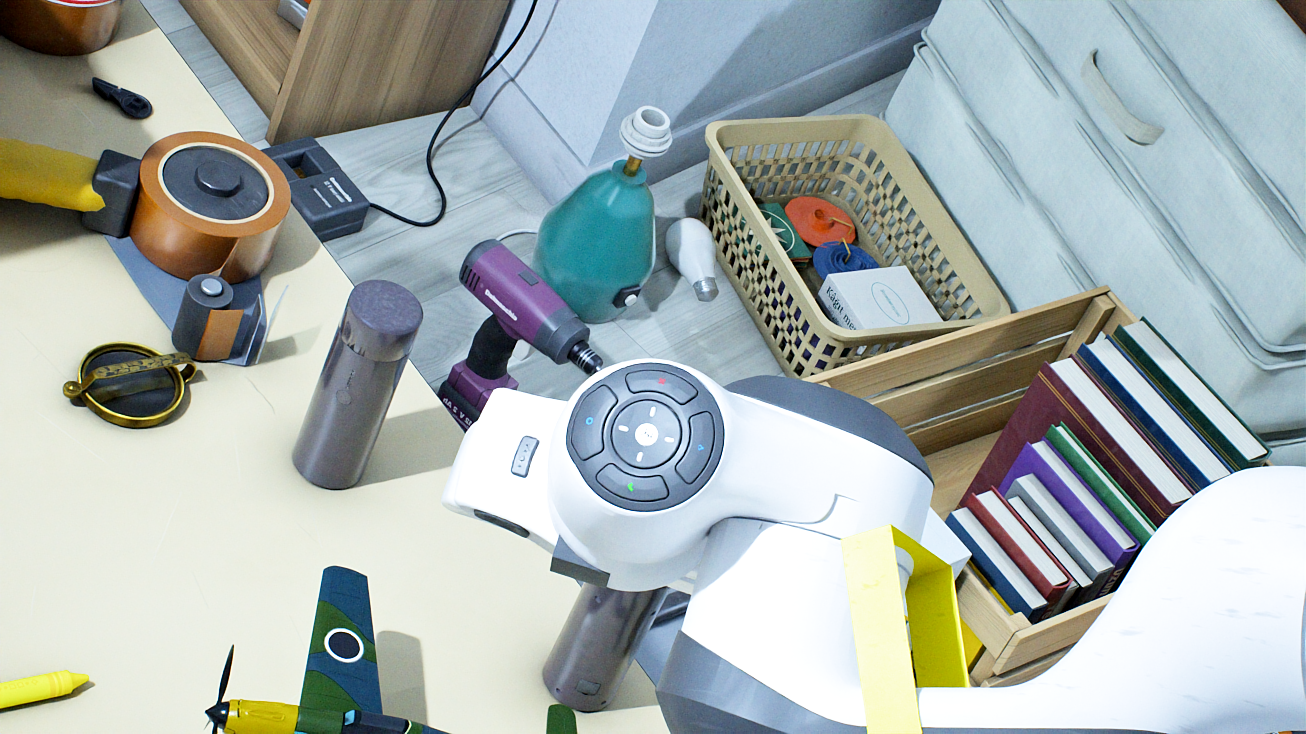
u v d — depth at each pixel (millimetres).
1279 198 3042
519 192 3319
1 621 1710
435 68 3302
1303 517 1154
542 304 2875
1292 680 1151
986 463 3082
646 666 2615
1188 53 3124
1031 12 3360
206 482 1843
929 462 3194
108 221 1960
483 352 2950
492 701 1793
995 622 2746
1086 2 3266
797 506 1276
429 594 1839
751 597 1278
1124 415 2962
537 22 3283
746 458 1263
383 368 1798
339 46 3162
